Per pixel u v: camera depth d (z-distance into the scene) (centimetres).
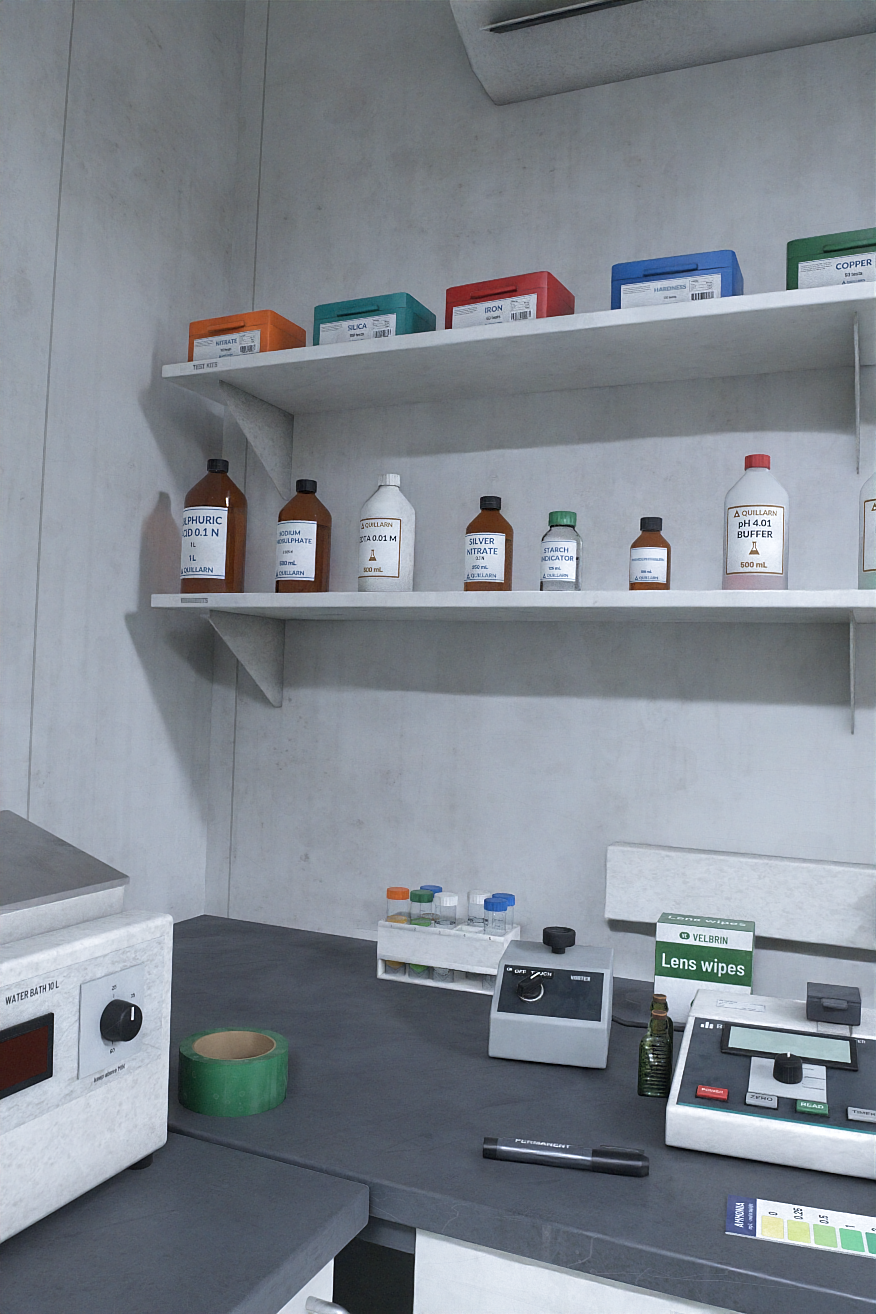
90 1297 62.6
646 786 140.3
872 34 131.4
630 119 144.8
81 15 138.4
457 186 155.8
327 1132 88.3
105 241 144.6
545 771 146.4
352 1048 109.3
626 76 144.3
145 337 153.3
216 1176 79.4
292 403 159.4
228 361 142.8
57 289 136.5
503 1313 78.5
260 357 140.7
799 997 131.0
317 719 162.3
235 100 172.4
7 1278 64.1
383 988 131.7
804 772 131.9
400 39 161.0
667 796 139.1
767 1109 85.5
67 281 138.1
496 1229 75.9
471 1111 93.9
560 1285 76.7
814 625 132.1
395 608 132.9
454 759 152.3
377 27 162.8
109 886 81.6
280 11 170.9
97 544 145.0
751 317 115.7
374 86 162.6
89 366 142.6
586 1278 75.9
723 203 138.9
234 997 125.4
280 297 168.4
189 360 148.6
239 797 167.9
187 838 165.6
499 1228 75.8
